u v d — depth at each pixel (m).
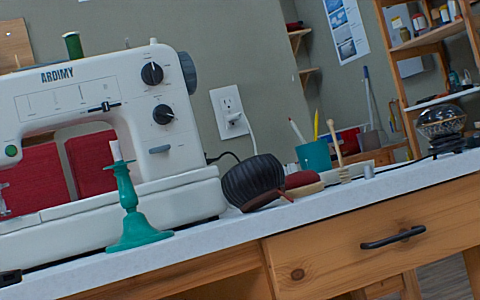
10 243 1.199
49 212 1.224
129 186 1.193
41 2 1.744
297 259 1.197
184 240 1.122
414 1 5.399
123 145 1.387
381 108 6.248
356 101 6.538
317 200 1.203
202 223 1.332
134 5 1.821
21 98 1.266
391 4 5.298
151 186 1.281
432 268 4.702
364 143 3.399
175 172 1.339
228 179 1.240
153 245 1.106
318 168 1.743
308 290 1.198
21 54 1.705
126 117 1.323
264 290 1.216
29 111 1.268
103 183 1.585
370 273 1.239
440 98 4.880
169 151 1.338
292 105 1.939
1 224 1.199
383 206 1.260
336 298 1.891
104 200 1.254
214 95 1.863
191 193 1.300
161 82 1.345
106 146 1.597
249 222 1.160
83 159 1.574
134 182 1.378
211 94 1.861
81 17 1.773
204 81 1.863
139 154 1.324
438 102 5.099
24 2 1.730
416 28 5.086
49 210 1.225
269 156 1.249
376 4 5.250
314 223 1.215
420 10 5.550
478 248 1.387
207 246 1.133
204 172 1.313
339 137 6.495
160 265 1.106
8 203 1.502
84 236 1.236
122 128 1.364
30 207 1.518
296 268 1.195
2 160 1.249
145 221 1.193
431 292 4.048
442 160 1.295
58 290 1.052
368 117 6.437
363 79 6.375
